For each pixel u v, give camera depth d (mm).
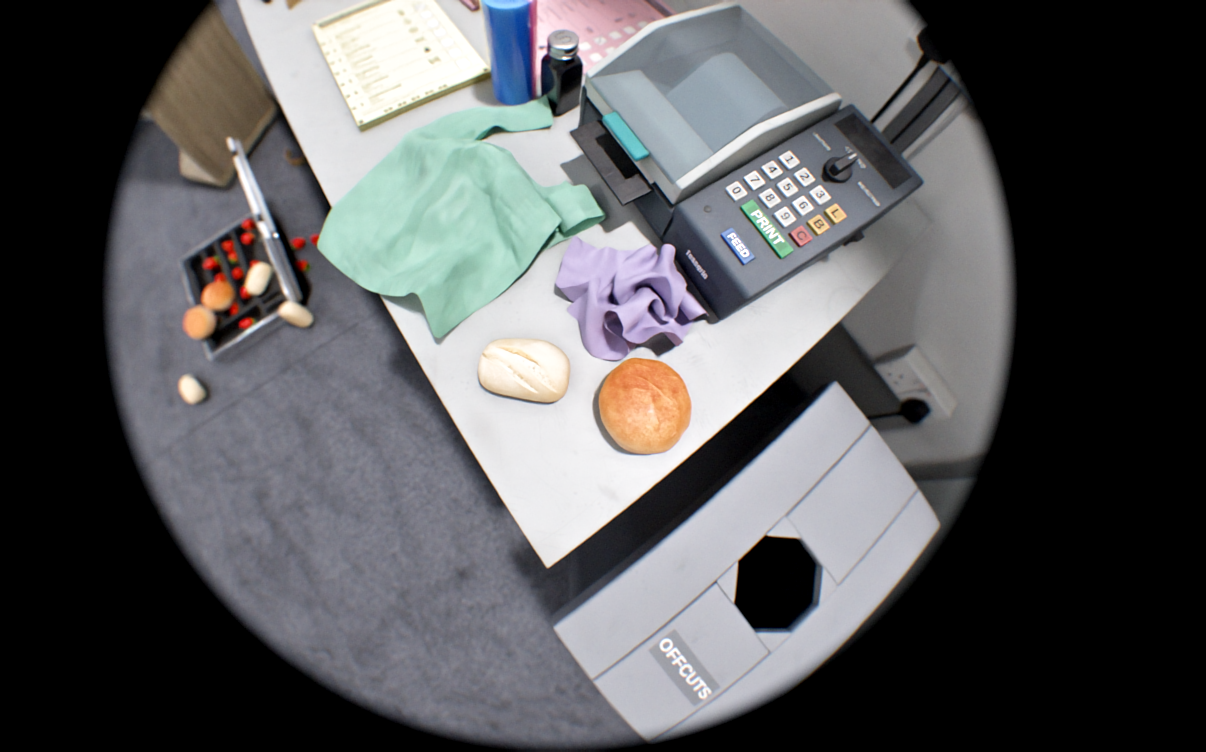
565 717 813
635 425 360
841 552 454
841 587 437
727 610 431
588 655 412
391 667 843
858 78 526
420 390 1099
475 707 816
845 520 468
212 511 950
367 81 565
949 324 593
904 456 831
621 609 432
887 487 483
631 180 449
